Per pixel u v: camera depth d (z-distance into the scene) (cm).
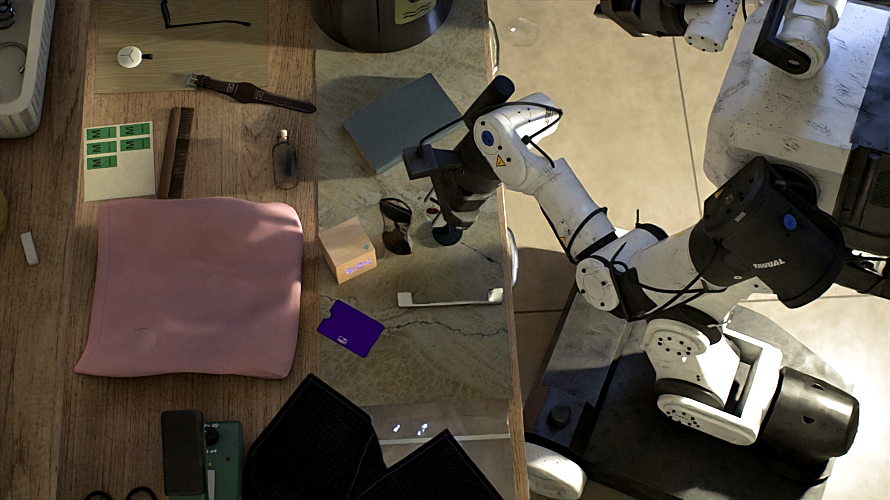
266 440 188.3
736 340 250.5
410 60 216.2
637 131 307.1
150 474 186.3
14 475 119.5
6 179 132.4
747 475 254.7
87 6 142.1
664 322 215.0
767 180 144.1
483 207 204.8
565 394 256.9
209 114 211.6
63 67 138.1
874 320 287.3
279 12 220.2
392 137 207.6
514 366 193.7
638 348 265.7
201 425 161.1
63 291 127.2
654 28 204.3
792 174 148.8
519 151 171.2
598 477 263.0
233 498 179.4
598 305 169.4
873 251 165.3
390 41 213.0
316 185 206.3
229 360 186.7
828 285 143.9
